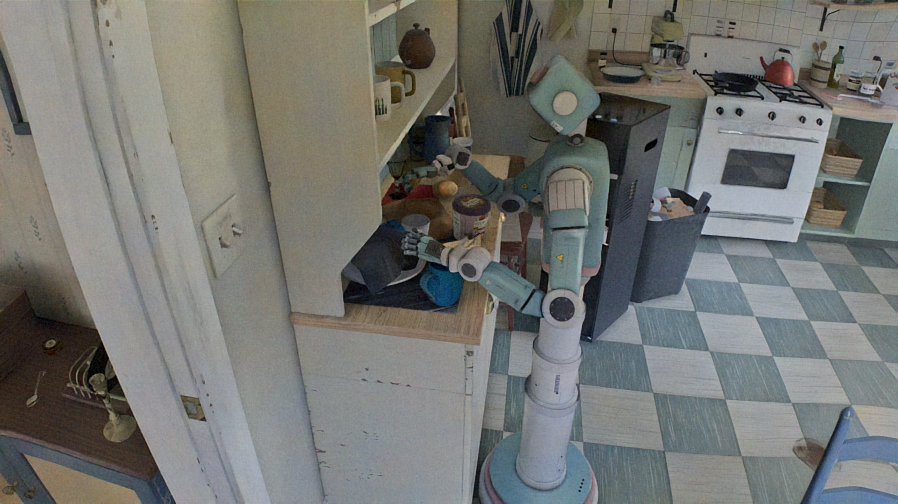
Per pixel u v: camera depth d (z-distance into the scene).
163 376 0.912
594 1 3.356
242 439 1.077
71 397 1.280
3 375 1.318
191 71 0.847
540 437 1.592
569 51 3.536
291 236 1.187
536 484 1.689
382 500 1.616
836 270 3.017
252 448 1.124
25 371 1.358
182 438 0.995
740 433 2.045
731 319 2.663
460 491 1.527
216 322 0.951
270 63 0.998
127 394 0.990
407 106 1.450
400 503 1.608
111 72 0.660
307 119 1.040
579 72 1.124
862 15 3.043
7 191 1.406
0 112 1.275
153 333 0.870
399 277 1.393
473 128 3.908
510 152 3.949
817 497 0.975
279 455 1.307
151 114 0.738
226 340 1.023
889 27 3.051
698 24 3.302
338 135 1.045
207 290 0.915
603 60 3.288
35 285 1.576
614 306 2.558
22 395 1.280
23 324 1.389
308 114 1.035
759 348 2.470
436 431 1.419
